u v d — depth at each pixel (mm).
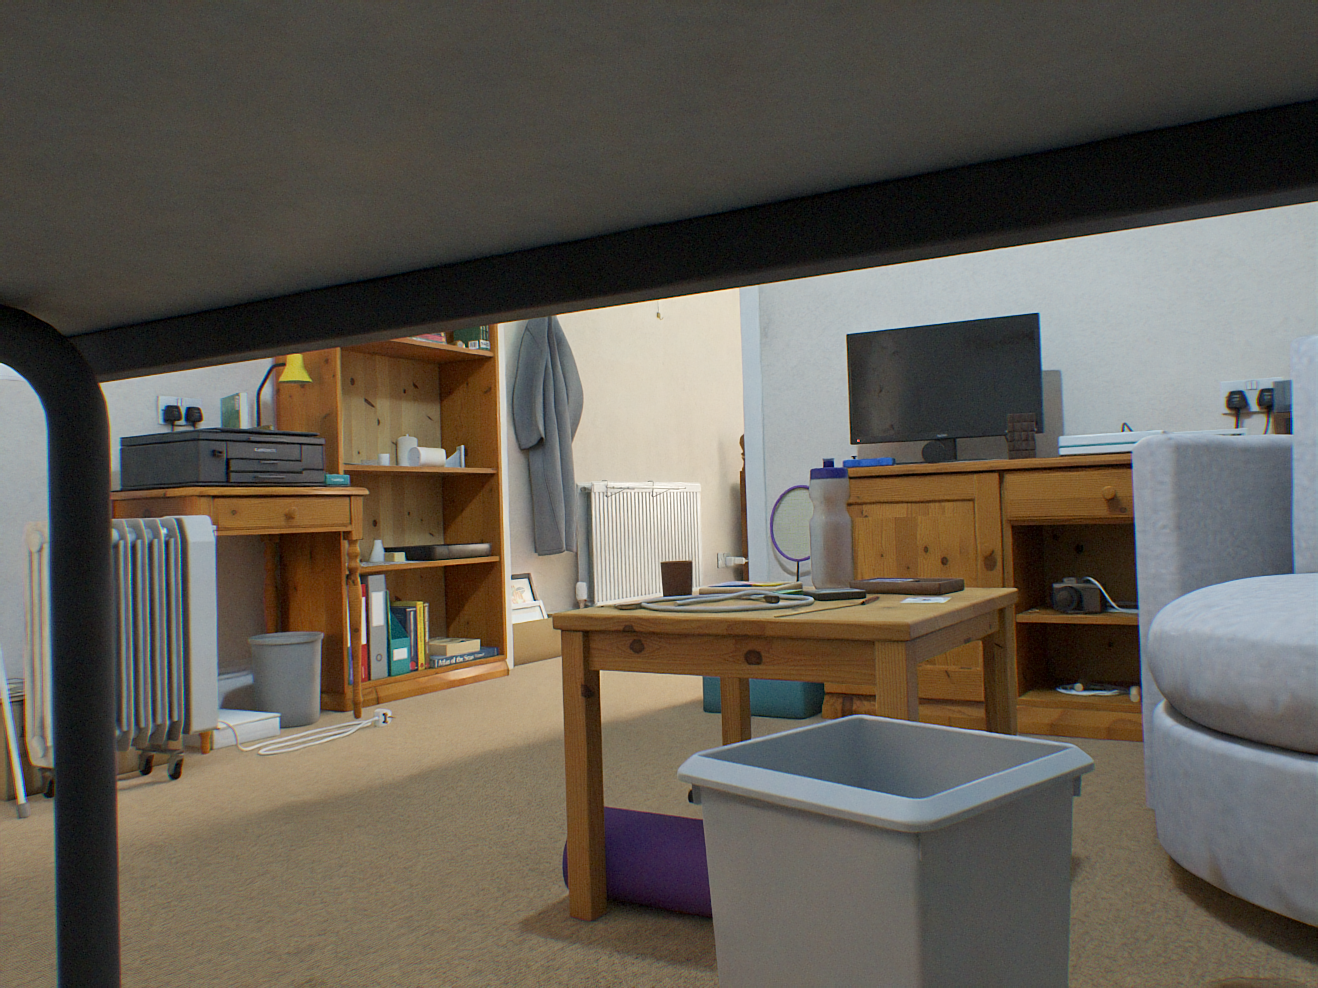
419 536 4197
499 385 4341
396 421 4118
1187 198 291
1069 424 3150
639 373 5640
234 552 3524
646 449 5668
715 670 1524
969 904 986
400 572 4104
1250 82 265
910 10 220
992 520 2855
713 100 265
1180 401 3001
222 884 1839
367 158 299
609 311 5427
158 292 460
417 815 2229
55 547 487
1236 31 235
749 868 1084
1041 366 3019
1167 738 1653
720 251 363
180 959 1525
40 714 2405
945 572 2919
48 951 1570
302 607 3582
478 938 1566
